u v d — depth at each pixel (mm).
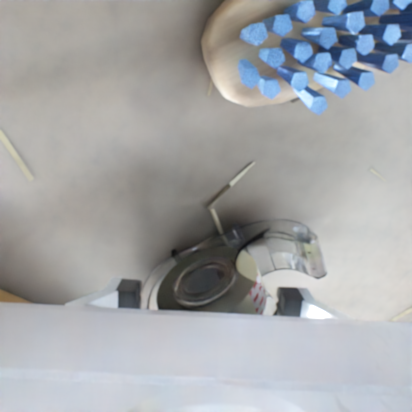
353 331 127
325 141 214
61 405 90
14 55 166
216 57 163
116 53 174
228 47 162
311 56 152
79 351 107
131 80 180
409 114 218
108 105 182
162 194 207
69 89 176
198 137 198
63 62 171
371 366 109
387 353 116
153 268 225
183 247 224
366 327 130
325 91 202
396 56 153
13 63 167
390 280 270
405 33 166
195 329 122
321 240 243
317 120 208
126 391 96
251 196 219
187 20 174
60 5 162
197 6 173
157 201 208
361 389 101
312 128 209
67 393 94
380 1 142
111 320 125
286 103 200
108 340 114
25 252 204
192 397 74
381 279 268
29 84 172
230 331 122
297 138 210
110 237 211
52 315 125
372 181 232
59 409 89
